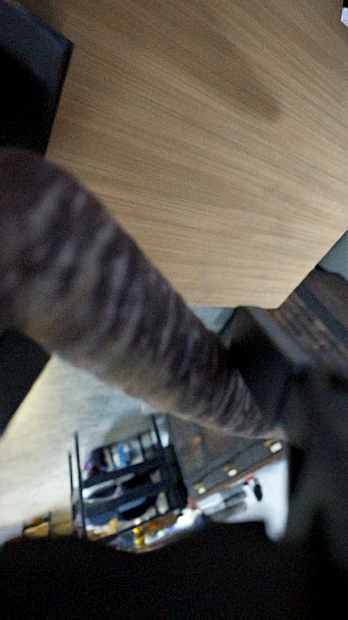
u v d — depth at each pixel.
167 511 2.554
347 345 1.136
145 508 2.774
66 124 0.170
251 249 0.324
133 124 0.183
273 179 0.259
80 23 0.140
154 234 0.257
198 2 0.150
